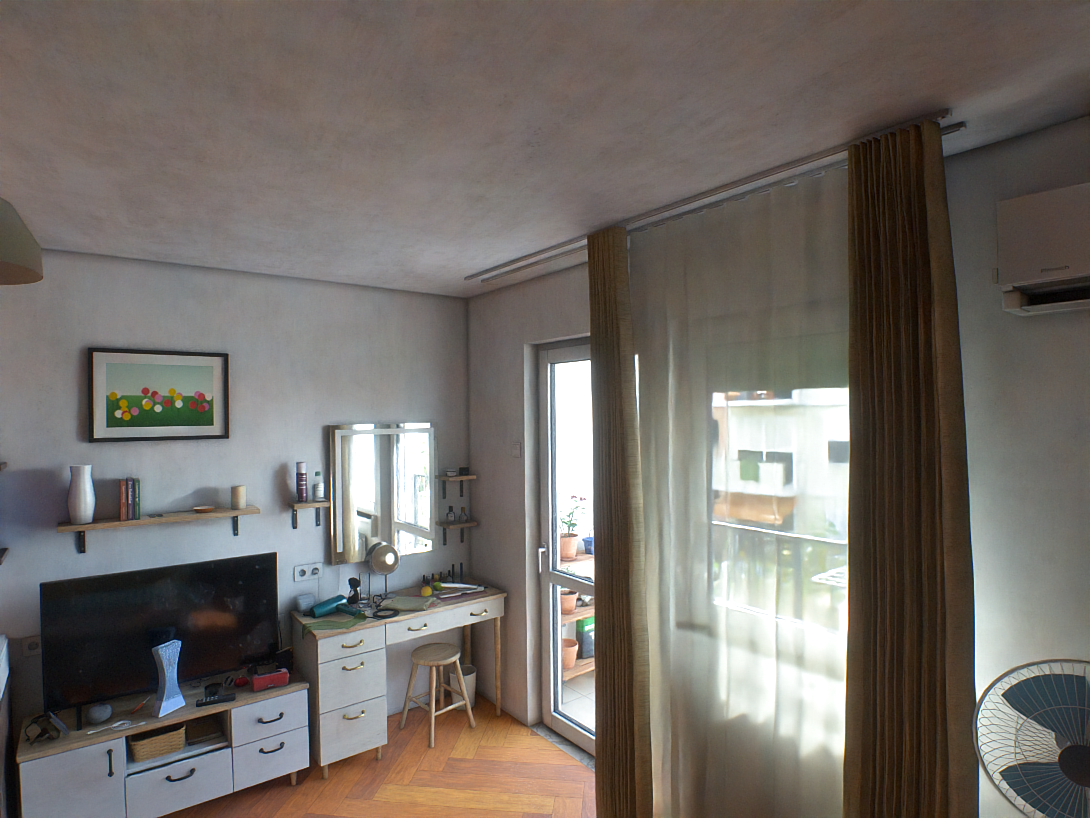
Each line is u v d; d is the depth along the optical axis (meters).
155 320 2.902
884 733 1.631
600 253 2.442
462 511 3.862
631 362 2.379
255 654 2.966
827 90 1.407
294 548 3.298
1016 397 1.643
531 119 1.550
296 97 1.418
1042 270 1.437
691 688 2.400
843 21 1.149
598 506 2.497
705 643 2.263
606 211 2.280
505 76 1.346
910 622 1.564
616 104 1.477
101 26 1.127
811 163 1.835
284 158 1.761
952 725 1.472
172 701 2.621
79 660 2.526
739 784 2.124
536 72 1.332
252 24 1.141
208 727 2.794
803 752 1.895
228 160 1.764
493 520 3.758
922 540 1.528
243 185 1.962
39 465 2.618
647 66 1.310
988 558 1.697
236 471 3.122
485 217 2.336
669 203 2.195
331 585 3.421
